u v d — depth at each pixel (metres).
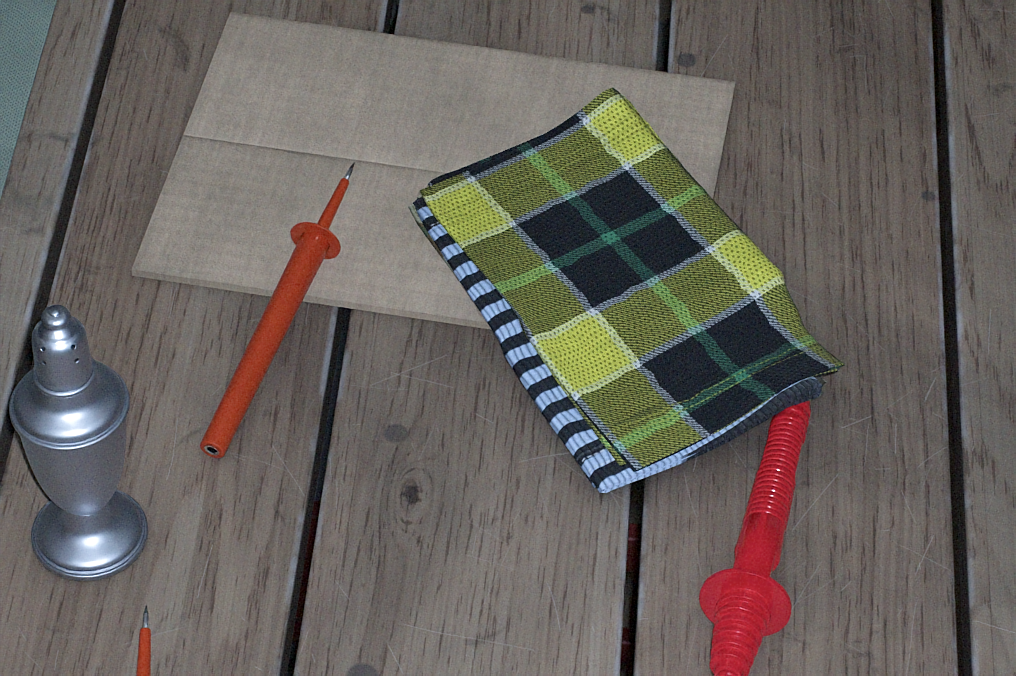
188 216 1.185
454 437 1.110
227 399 1.105
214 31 1.272
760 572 1.035
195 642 1.040
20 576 1.059
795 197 1.206
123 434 1.021
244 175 1.203
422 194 1.174
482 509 1.085
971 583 1.066
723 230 1.158
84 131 1.238
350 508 1.084
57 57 1.258
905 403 1.127
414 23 1.278
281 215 1.187
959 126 1.238
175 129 1.227
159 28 1.272
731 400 1.102
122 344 1.140
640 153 1.190
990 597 1.061
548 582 1.062
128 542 1.062
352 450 1.104
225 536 1.074
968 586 1.067
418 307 1.152
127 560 1.061
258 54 1.255
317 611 1.050
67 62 1.255
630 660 1.564
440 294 1.157
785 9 1.289
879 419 1.121
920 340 1.150
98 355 1.136
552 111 1.234
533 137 1.222
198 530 1.076
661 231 1.163
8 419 1.122
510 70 1.251
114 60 1.257
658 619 1.051
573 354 1.118
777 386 1.100
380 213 1.189
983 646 1.045
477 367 1.136
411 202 1.193
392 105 1.234
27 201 1.195
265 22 1.270
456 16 1.282
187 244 1.174
